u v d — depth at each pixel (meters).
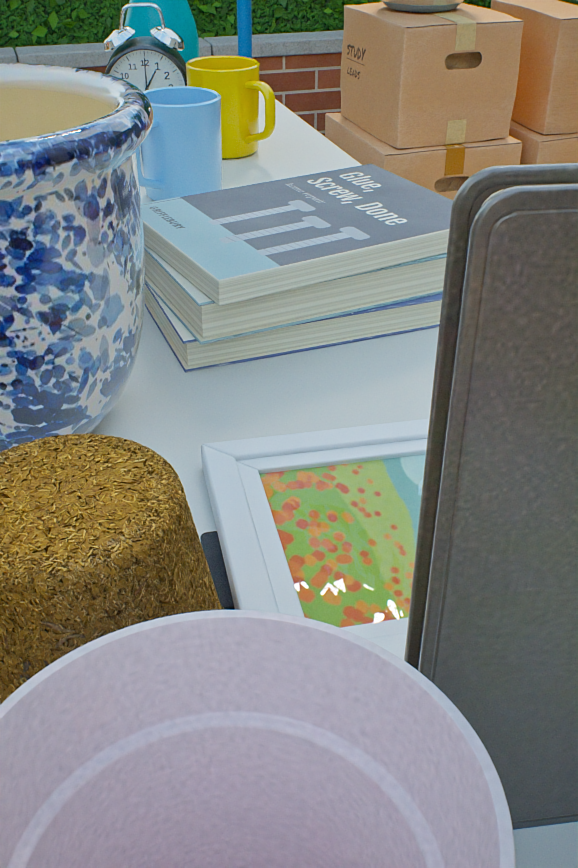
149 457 0.358
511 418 0.230
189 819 0.277
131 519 0.325
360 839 0.260
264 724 0.266
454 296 0.225
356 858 0.264
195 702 0.266
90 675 0.249
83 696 0.249
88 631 0.313
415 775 0.241
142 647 0.255
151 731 0.263
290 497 0.479
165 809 0.272
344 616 0.405
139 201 0.489
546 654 0.280
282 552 0.437
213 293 0.578
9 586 0.303
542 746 0.305
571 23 2.028
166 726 0.265
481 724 0.294
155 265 0.659
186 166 0.874
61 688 0.243
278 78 2.812
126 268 0.477
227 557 0.431
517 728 0.298
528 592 0.264
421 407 0.578
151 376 0.610
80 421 0.501
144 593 0.319
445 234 0.644
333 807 0.265
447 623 0.267
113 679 0.253
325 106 2.904
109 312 0.473
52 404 0.475
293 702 0.264
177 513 0.334
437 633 0.269
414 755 0.241
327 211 0.674
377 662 0.246
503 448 0.234
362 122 2.185
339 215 0.667
